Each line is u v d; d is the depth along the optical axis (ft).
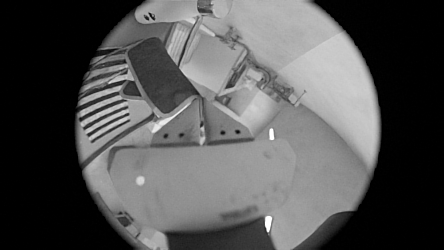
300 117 6.038
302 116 5.835
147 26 0.322
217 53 2.712
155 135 0.185
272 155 0.175
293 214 2.133
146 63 0.332
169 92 0.359
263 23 0.661
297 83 2.417
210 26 1.541
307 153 3.685
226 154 0.169
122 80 0.482
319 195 1.797
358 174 0.804
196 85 6.611
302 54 0.797
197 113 0.291
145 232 4.002
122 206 3.377
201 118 12.851
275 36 0.827
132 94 0.296
